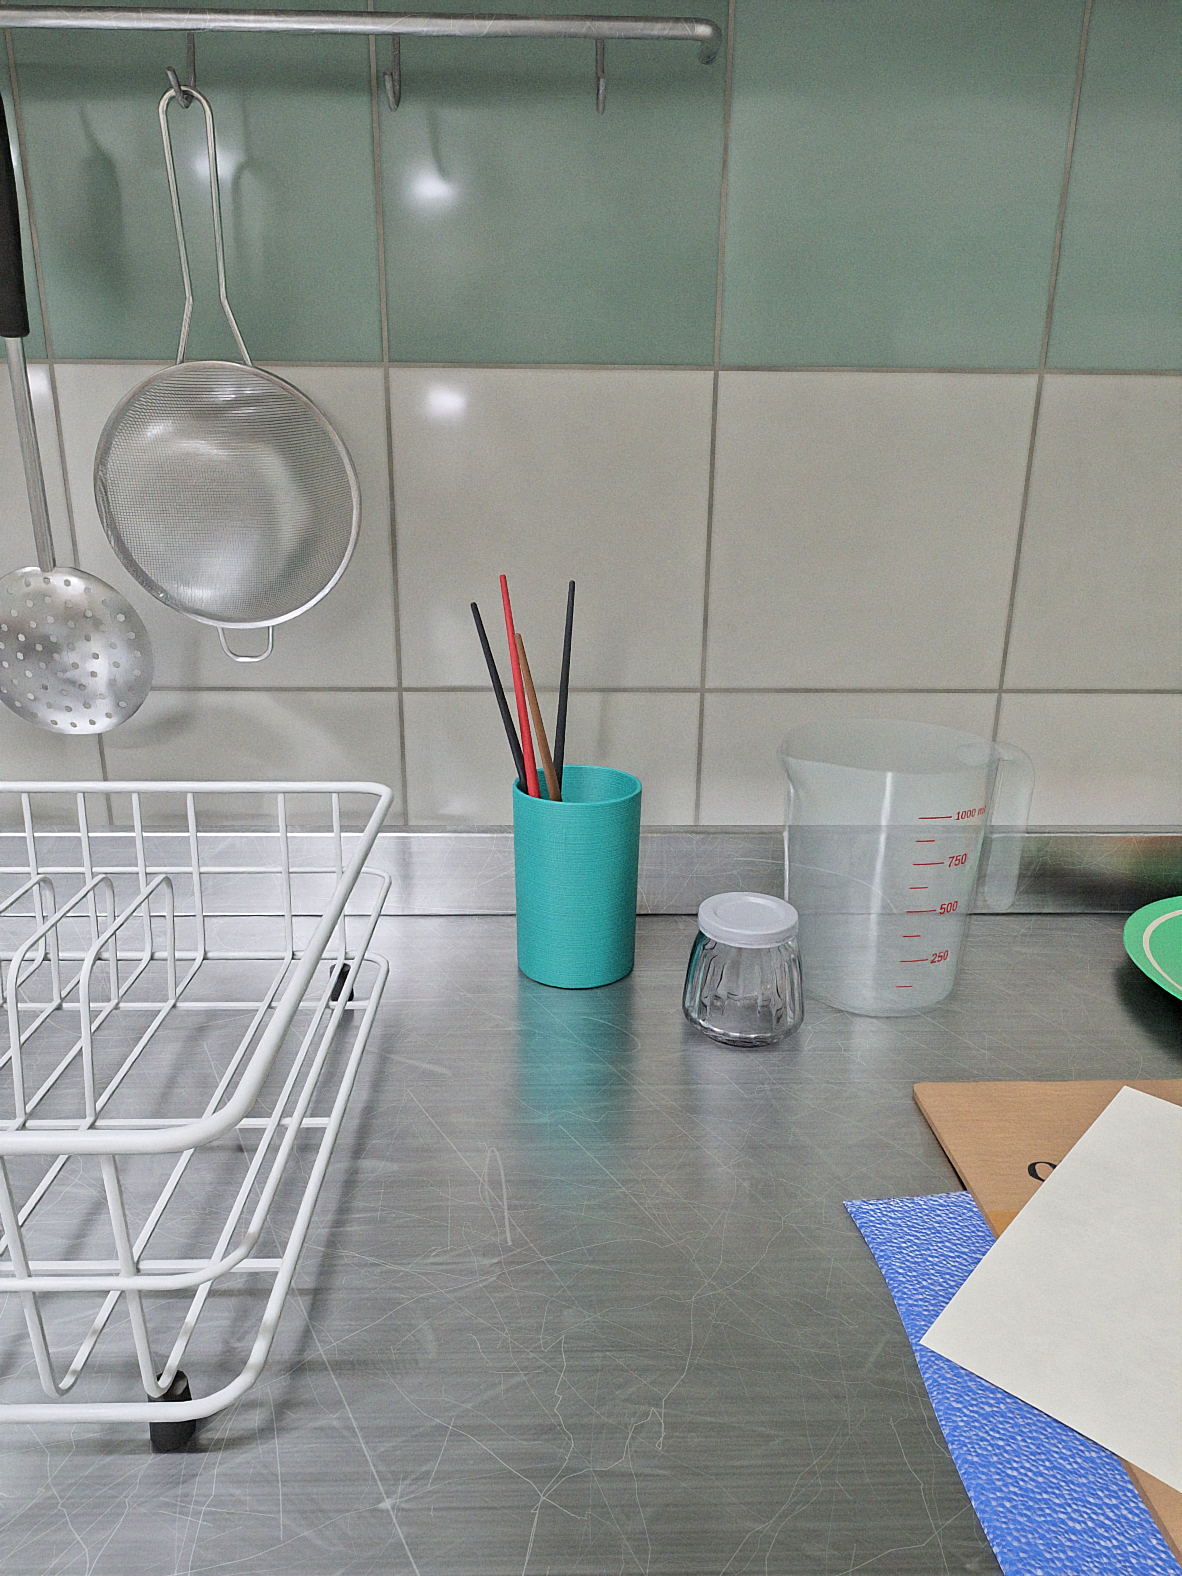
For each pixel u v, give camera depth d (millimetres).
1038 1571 296
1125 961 657
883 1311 388
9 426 641
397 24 537
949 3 587
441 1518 311
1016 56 595
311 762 708
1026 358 643
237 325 570
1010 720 711
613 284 625
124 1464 327
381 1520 310
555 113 598
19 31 580
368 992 612
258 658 643
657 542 670
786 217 617
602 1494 319
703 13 585
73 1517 311
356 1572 296
